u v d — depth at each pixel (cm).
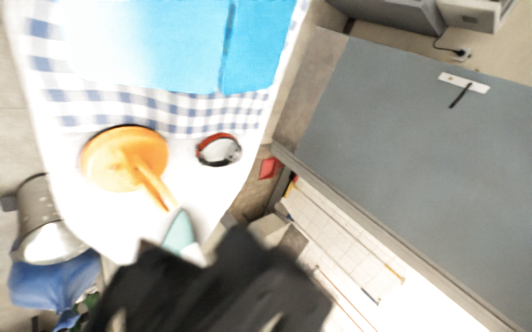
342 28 182.0
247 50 30.7
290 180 241.0
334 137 160.4
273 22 32.5
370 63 136.8
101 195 33.7
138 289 8.3
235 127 43.6
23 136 91.4
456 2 98.6
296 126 183.1
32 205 90.4
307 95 171.6
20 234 84.4
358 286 202.8
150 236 46.4
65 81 23.2
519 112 96.8
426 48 147.4
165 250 13.6
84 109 25.8
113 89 26.5
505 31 121.8
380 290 197.9
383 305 198.6
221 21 25.1
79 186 30.7
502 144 101.7
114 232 39.5
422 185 126.0
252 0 26.7
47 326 163.0
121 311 8.2
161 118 32.6
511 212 102.5
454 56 134.6
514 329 110.7
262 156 216.4
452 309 161.1
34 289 98.6
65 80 23.2
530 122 95.0
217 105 37.8
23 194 95.5
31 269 99.4
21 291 97.1
